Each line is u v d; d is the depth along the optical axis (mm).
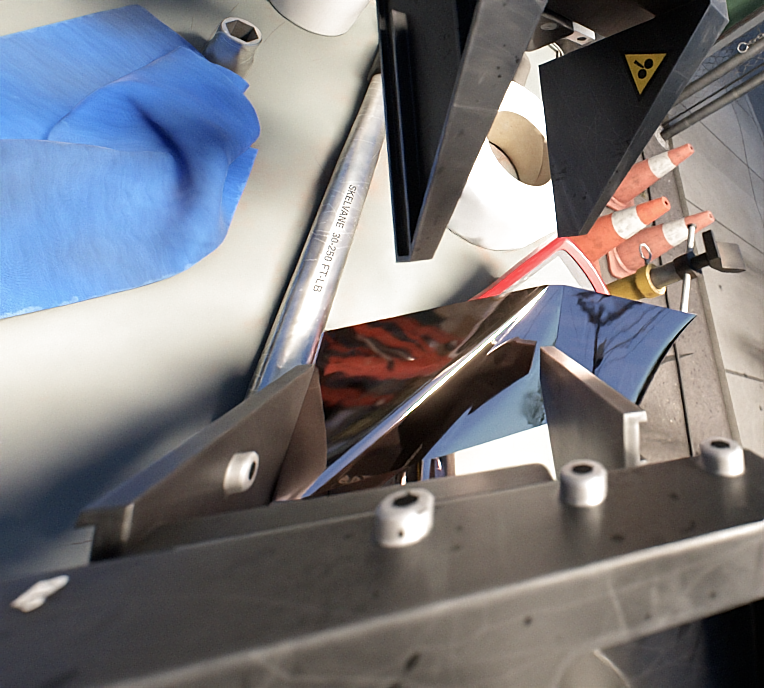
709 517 50
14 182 176
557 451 119
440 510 52
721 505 53
